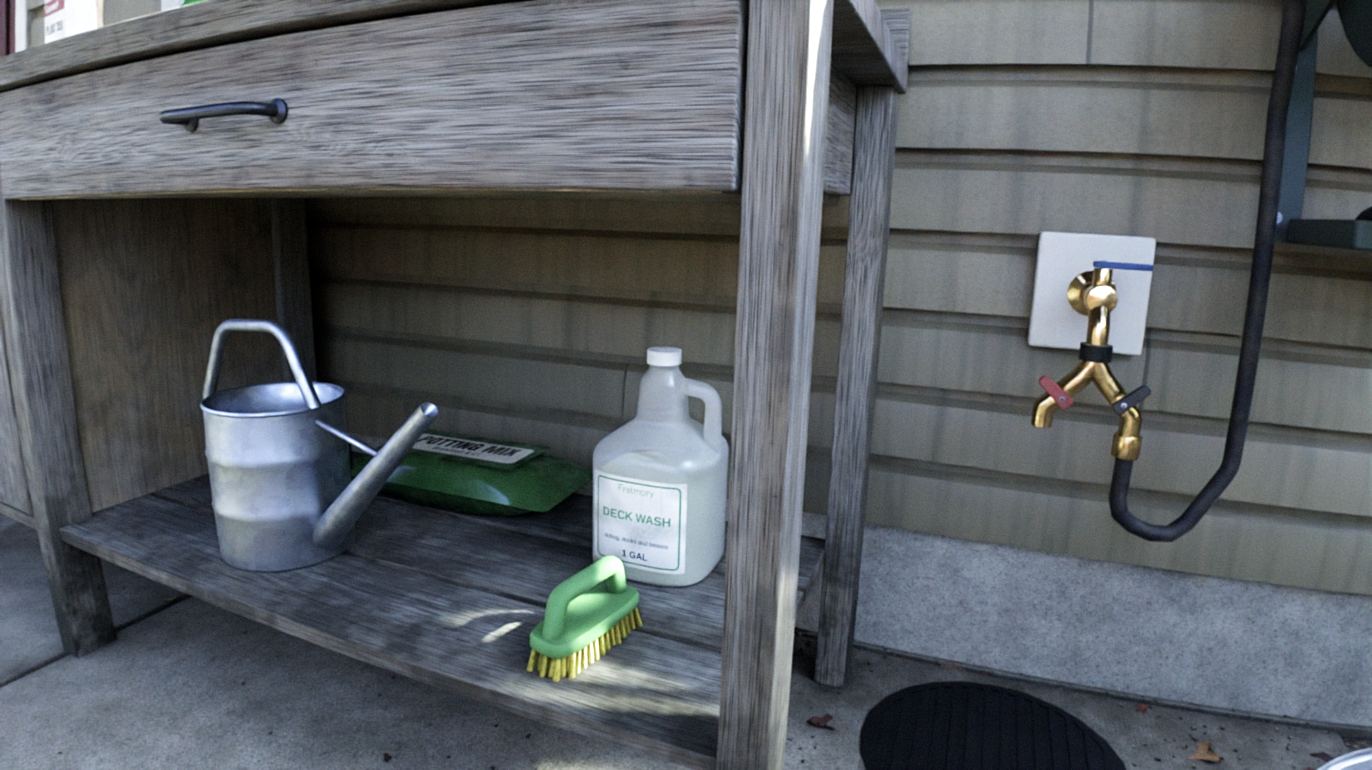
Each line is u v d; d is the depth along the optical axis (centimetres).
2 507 105.9
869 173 91.4
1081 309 93.1
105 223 103.0
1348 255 82.5
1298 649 93.1
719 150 50.8
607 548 92.9
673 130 51.8
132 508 107.7
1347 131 80.2
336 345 147.5
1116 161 92.8
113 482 107.9
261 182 67.7
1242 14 82.6
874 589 115.3
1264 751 88.5
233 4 63.9
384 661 75.9
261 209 128.8
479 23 56.0
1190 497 96.5
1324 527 89.5
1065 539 102.0
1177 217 89.7
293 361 90.5
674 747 63.9
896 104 92.8
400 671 75.2
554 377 129.2
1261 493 91.2
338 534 91.9
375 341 144.2
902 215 102.5
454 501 109.7
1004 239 99.9
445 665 74.2
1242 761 87.1
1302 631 92.6
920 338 105.0
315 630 79.3
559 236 124.3
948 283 102.0
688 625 83.1
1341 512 87.5
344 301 144.4
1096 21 89.2
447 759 89.1
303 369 90.9
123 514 105.3
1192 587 97.5
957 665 111.5
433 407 82.2
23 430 95.5
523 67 55.3
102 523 101.7
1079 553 101.5
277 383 102.7
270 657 107.5
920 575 112.1
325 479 93.4
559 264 124.5
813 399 112.6
